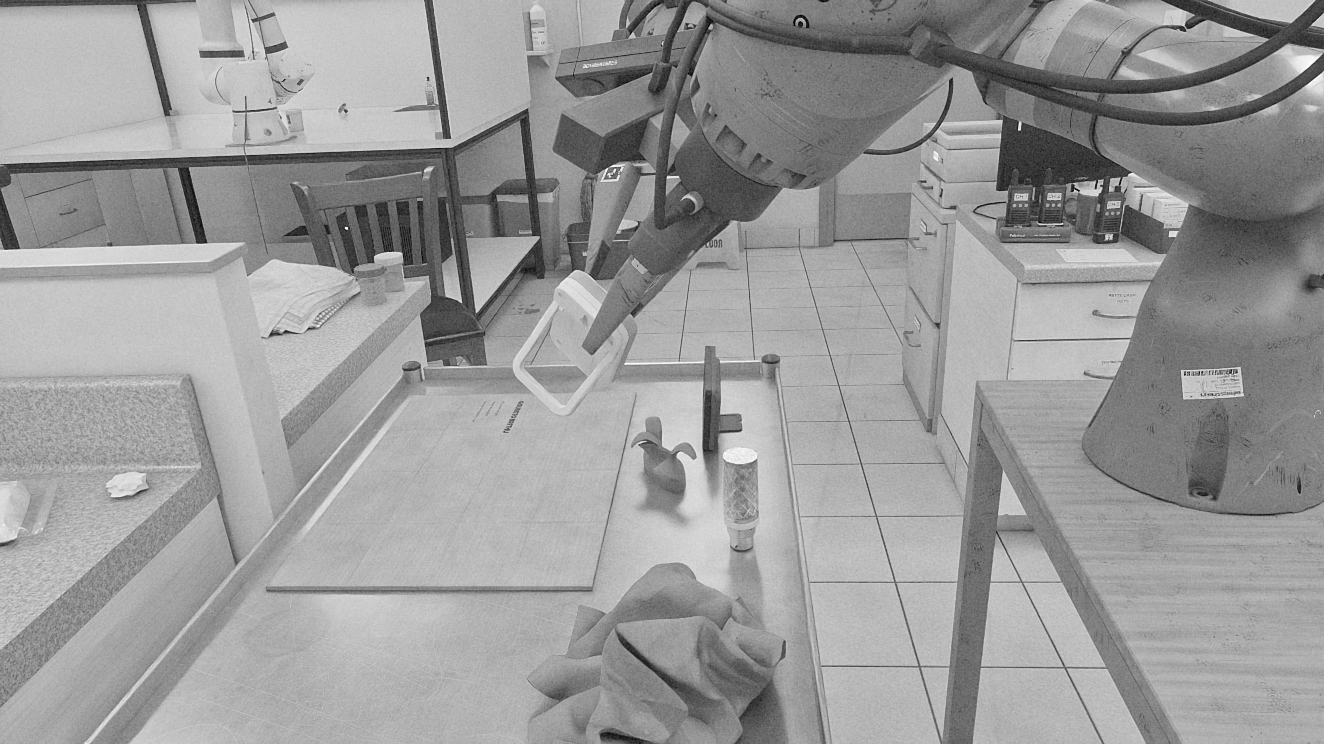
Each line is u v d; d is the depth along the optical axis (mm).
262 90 3309
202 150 3348
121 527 847
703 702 610
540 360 3666
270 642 742
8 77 3630
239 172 5155
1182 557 837
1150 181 879
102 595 798
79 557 802
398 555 845
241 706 675
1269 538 858
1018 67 376
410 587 799
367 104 4523
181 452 946
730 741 611
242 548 1018
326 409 1175
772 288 4414
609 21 4712
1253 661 706
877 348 3611
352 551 855
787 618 739
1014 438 1070
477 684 685
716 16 436
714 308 4172
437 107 4333
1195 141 800
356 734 643
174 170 5176
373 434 1101
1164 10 4521
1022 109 973
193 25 4444
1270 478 888
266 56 3408
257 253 4609
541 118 4927
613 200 689
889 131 4924
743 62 434
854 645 1983
